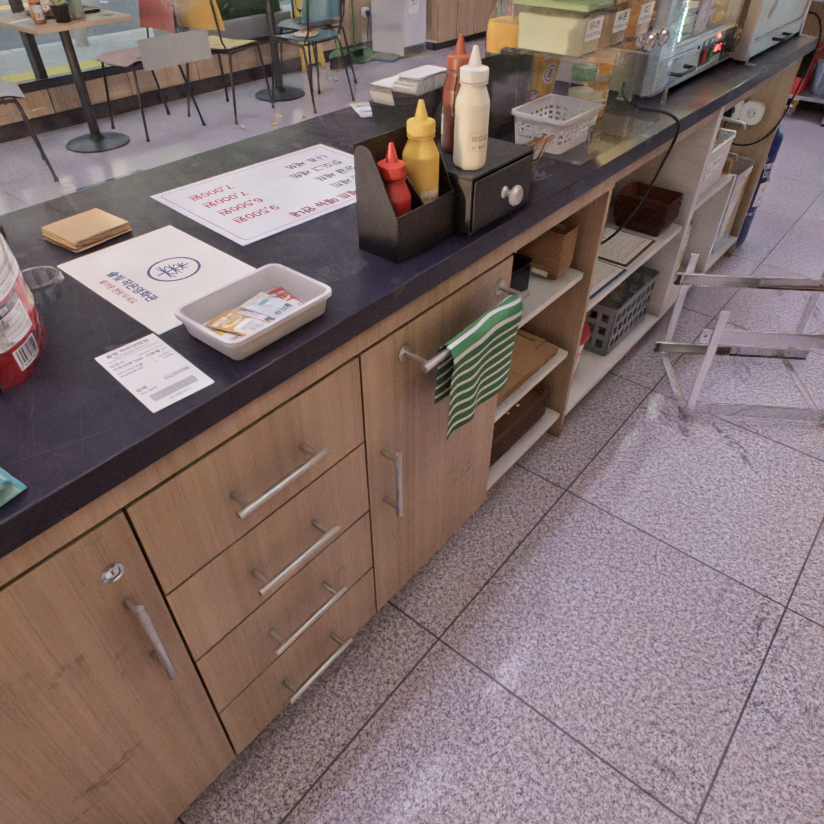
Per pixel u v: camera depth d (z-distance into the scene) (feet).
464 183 3.332
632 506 5.883
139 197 3.904
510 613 5.031
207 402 2.412
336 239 3.464
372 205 3.151
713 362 7.615
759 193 9.375
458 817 3.945
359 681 4.606
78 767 2.816
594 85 4.887
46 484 2.077
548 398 6.386
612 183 4.773
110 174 12.286
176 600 2.859
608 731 4.342
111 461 2.179
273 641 3.693
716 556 5.455
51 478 2.097
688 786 4.082
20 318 2.434
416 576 5.294
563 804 4.002
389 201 3.064
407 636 4.878
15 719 2.415
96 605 2.493
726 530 5.671
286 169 4.264
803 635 4.892
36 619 2.294
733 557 5.448
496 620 4.984
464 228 3.485
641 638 4.870
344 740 4.293
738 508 5.868
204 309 2.785
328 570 3.852
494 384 4.051
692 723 4.384
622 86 5.532
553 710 4.450
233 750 3.945
